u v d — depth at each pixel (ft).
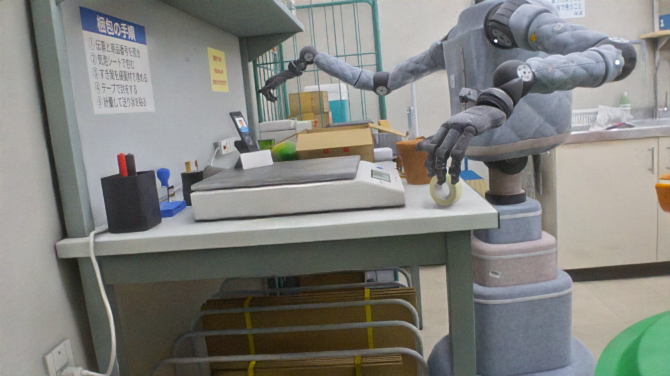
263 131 6.955
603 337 6.971
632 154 8.454
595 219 8.678
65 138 2.889
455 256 2.845
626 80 9.932
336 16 10.092
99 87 3.414
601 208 8.640
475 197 3.114
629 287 8.575
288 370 3.983
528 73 3.012
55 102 2.857
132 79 3.911
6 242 2.528
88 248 2.891
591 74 3.215
